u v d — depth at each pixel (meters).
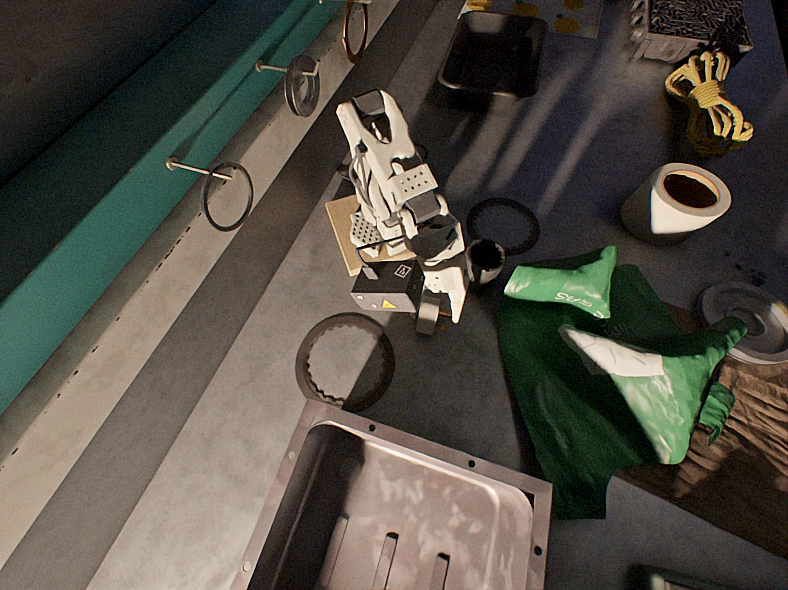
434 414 0.434
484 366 0.459
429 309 0.441
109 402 0.287
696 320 0.476
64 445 0.260
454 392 0.445
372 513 0.386
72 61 0.339
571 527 0.375
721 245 0.532
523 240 0.549
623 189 0.590
